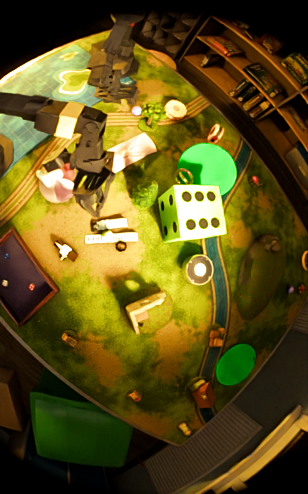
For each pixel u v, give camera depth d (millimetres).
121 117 731
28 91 608
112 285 716
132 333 730
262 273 840
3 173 592
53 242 662
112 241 712
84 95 683
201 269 760
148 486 1137
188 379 787
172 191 636
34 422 702
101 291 705
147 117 757
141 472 1353
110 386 699
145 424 730
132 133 743
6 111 260
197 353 799
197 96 832
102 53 399
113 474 1444
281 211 942
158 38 1652
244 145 892
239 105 1860
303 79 1151
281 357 1628
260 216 898
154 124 764
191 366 791
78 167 394
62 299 667
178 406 773
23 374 1353
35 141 633
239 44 1383
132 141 741
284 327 940
